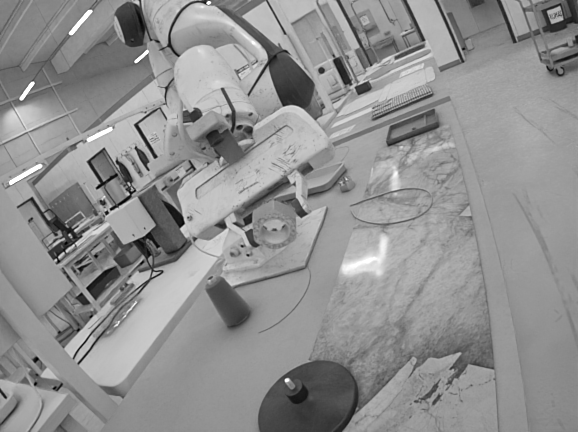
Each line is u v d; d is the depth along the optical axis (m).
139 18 0.672
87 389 0.738
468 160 0.875
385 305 0.577
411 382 0.421
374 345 0.511
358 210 0.954
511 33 5.492
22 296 0.720
